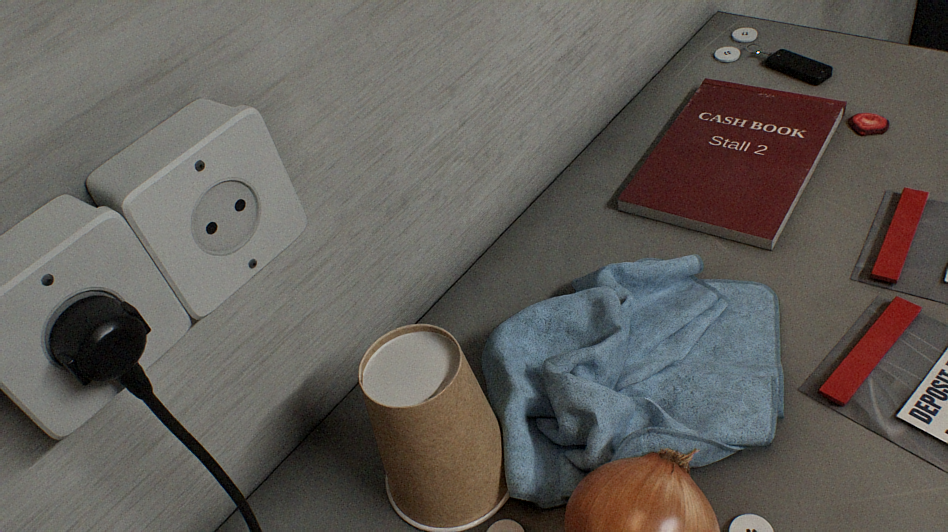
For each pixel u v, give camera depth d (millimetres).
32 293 335
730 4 902
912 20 1645
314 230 515
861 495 467
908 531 447
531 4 613
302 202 499
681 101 769
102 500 456
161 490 488
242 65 431
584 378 507
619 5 714
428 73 549
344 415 580
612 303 529
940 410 485
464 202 632
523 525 494
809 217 631
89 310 346
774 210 627
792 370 535
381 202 556
